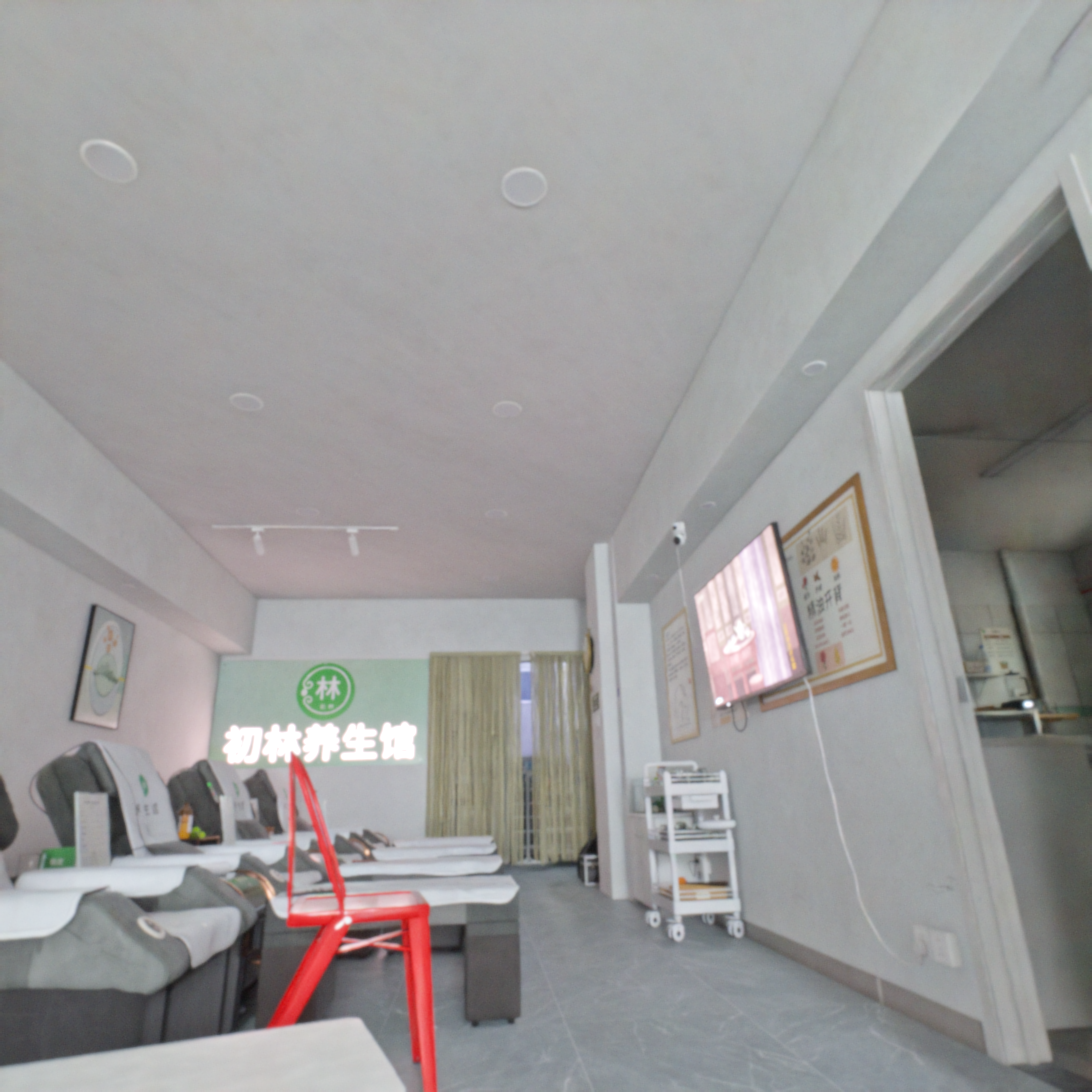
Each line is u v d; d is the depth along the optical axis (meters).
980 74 1.603
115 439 4.165
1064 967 2.183
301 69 2.116
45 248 2.751
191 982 1.864
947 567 5.945
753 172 2.515
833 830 2.774
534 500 5.192
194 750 6.498
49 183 2.469
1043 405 3.762
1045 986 2.158
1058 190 1.714
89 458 4.172
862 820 2.566
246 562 6.294
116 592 5.041
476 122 2.298
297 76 2.136
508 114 2.275
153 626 5.658
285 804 5.592
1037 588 5.966
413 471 4.682
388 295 3.063
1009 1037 1.878
